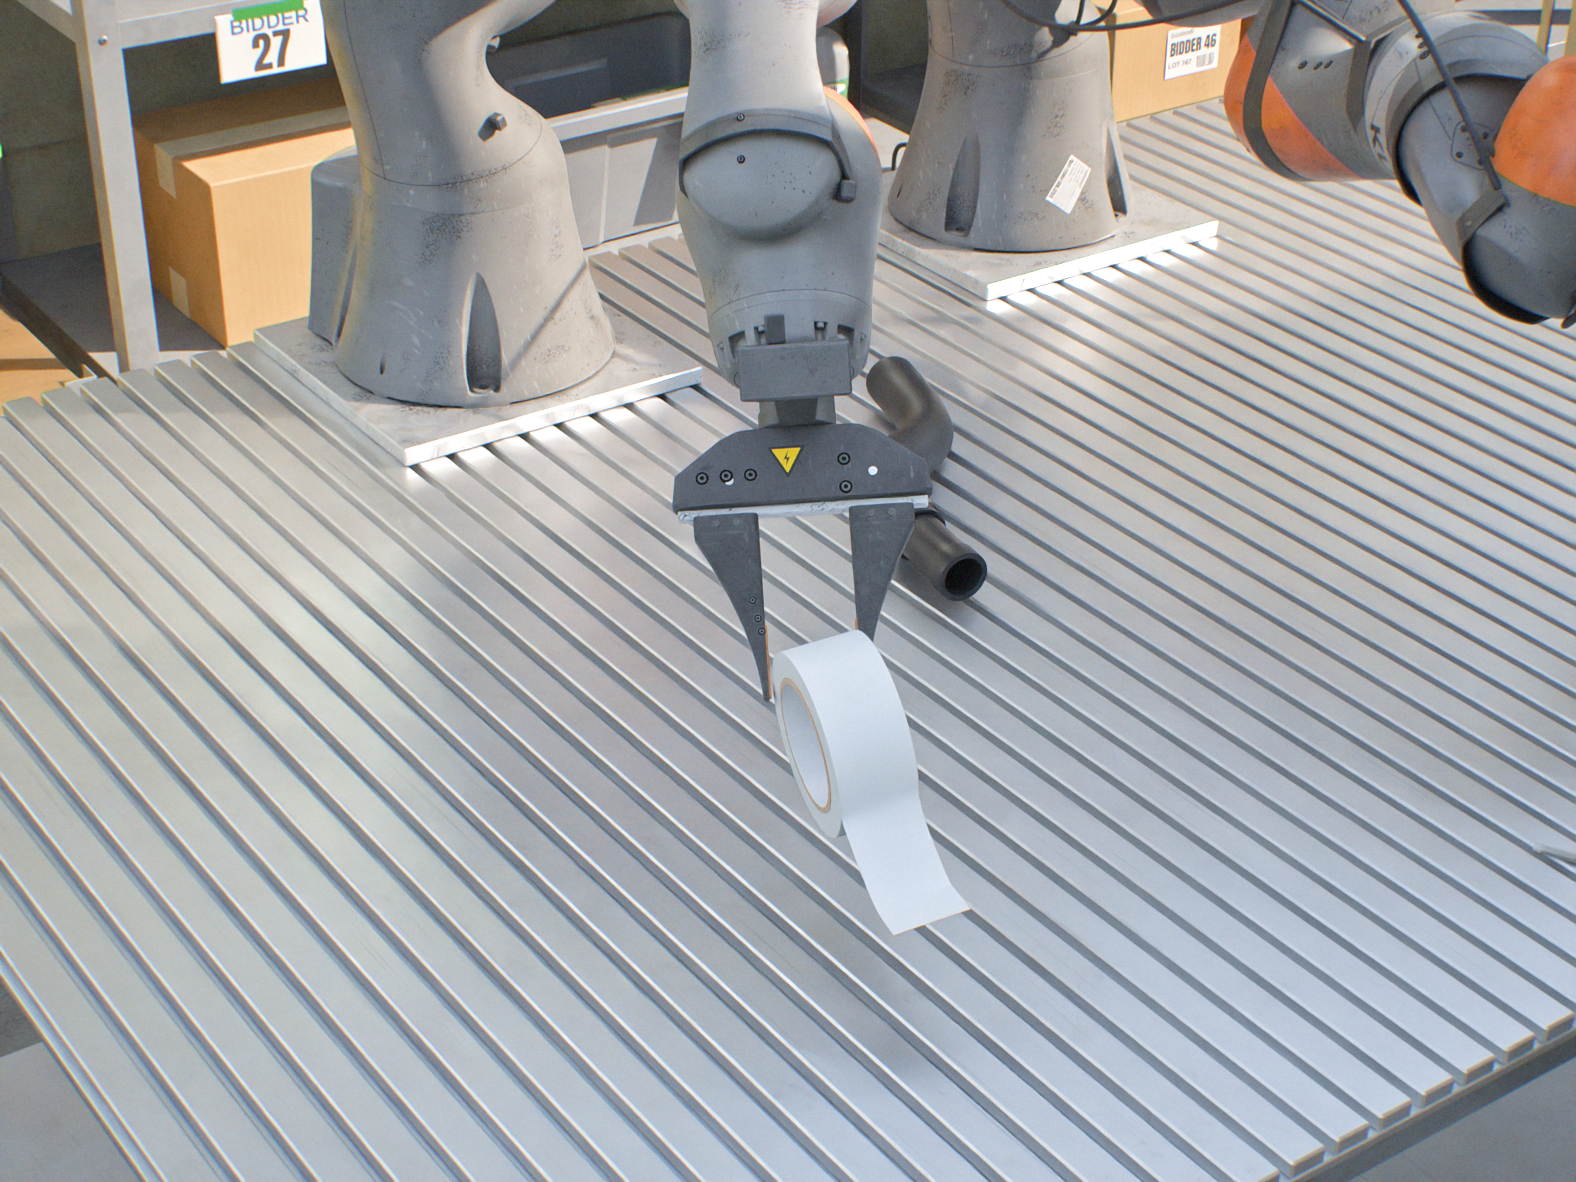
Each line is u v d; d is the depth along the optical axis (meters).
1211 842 1.692
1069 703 1.836
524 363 2.196
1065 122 2.469
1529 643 1.911
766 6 1.632
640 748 1.794
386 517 2.059
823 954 1.590
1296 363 2.323
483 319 2.185
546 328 2.203
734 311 1.635
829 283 1.631
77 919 1.609
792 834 1.694
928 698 1.838
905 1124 1.456
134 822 1.699
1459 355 2.341
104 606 1.936
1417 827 1.708
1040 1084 1.493
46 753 1.768
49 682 1.844
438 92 2.083
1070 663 1.881
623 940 1.597
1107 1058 1.506
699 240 1.655
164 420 2.209
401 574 1.982
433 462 2.141
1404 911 1.630
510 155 2.139
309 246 3.027
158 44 3.269
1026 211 2.482
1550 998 1.557
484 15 2.072
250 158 2.996
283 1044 1.511
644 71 3.502
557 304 2.208
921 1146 1.441
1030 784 1.747
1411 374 2.305
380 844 1.681
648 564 2.003
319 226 2.275
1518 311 1.862
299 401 2.237
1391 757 1.781
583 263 2.250
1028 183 2.476
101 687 1.857
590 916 1.617
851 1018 1.535
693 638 1.906
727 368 1.651
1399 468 2.149
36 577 1.972
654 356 2.285
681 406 2.240
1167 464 2.157
